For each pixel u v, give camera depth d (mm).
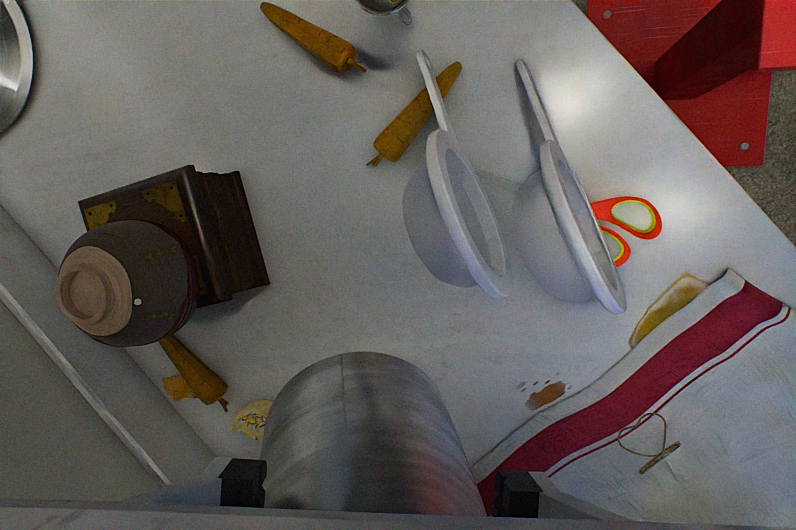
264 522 89
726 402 485
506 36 476
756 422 483
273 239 560
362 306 550
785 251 455
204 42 541
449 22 485
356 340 558
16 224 628
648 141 465
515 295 513
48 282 605
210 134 557
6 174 624
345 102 519
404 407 172
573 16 461
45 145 605
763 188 1256
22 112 604
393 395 178
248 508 95
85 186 602
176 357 586
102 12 561
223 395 607
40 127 602
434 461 151
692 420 494
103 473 513
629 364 499
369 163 506
